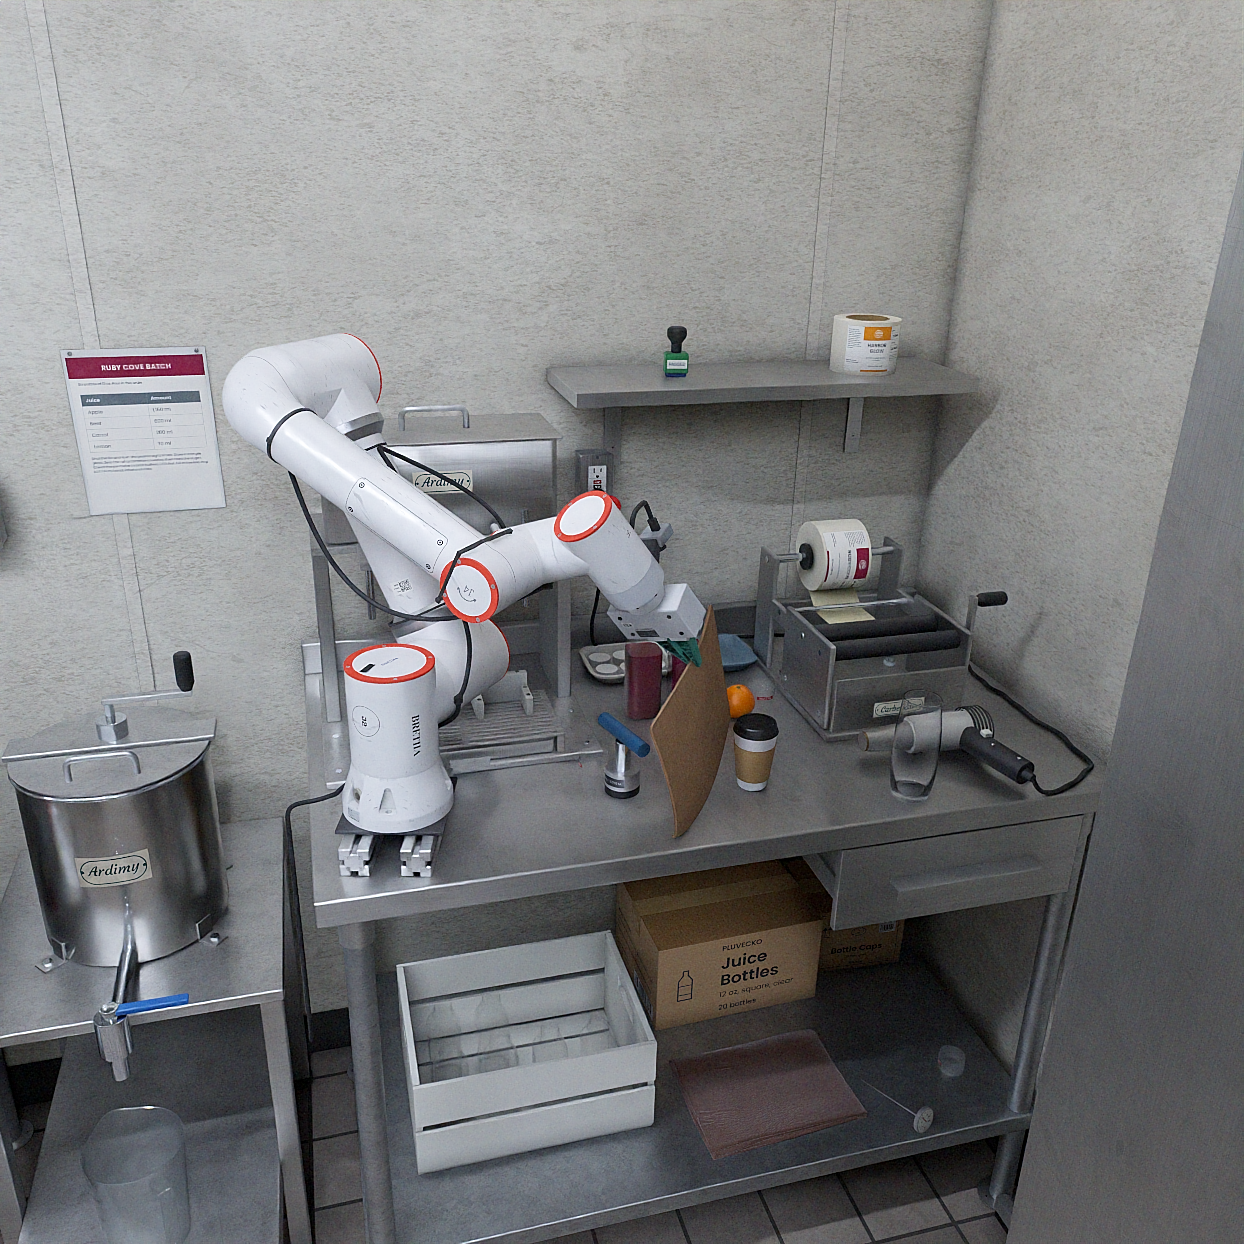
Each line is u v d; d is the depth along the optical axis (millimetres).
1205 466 502
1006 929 2133
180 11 1625
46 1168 1784
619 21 1785
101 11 1600
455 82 1755
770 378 1915
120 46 1622
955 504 2173
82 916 1662
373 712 1421
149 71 1642
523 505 1762
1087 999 616
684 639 1466
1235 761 500
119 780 1615
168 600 1941
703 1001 2166
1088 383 1778
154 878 1668
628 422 2043
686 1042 2132
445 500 1724
